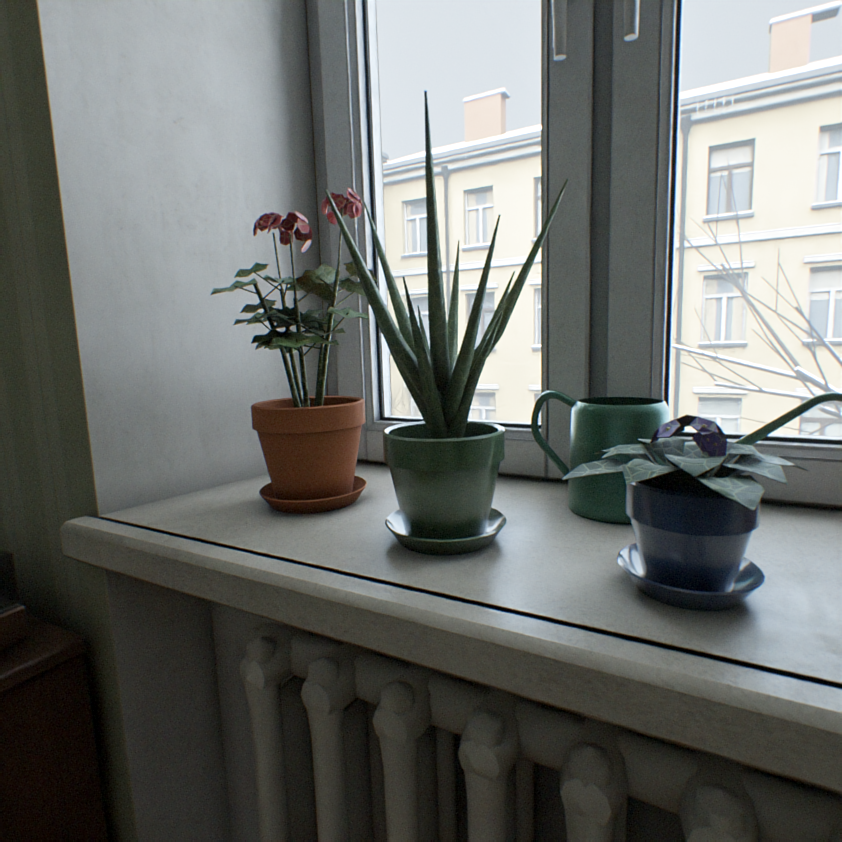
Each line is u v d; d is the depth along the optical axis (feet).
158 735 2.589
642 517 1.413
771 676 1.101
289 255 3.016
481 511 1.807
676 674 1.123
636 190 2.257
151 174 2.402
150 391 2.458
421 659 1.413
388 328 1.708
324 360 2.332
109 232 2.282
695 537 1.335
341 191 2.970
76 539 2.181
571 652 1.223
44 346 2.344
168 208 2.471
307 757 2.277
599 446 2.020
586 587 1.517
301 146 3.035
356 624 1.507
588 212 2.368
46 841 2.303
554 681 1.236
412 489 1.763
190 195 2.548
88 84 2.186
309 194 3.100
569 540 1.873
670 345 2.368
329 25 2.863
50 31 2.074
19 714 2.192
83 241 2.207
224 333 2.731
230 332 2.758
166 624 2.586
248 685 1.995
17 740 2.190
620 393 2.400
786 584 1.500
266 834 2.088
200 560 1.829
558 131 2.376
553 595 1.476
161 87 2.413
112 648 2.413
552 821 1.965
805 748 1.005
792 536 1.849
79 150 2.175
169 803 2.655
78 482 2.361
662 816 1.762
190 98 2.519
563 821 1.943
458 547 1.748
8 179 2.302
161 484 2.524
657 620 1.331
